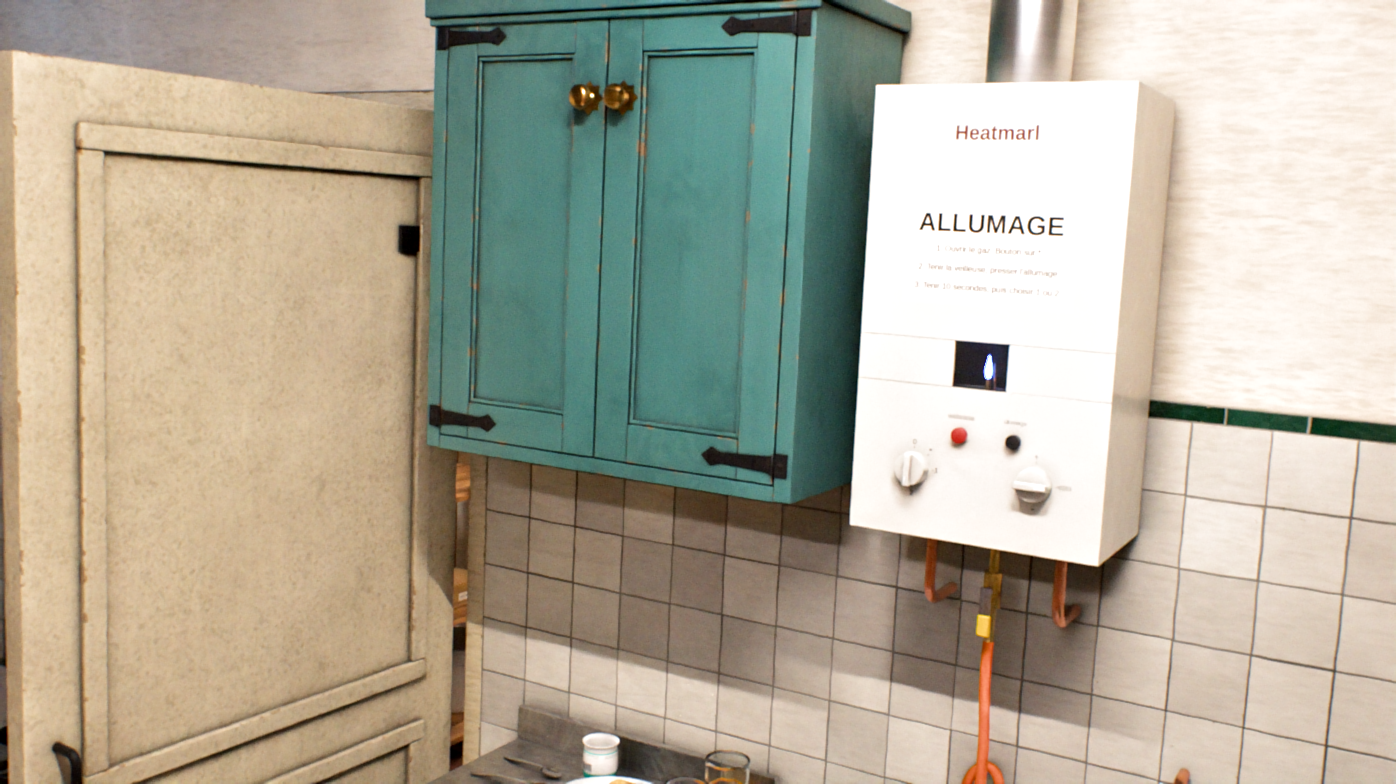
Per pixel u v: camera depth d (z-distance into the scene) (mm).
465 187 1948
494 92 1917
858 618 2002
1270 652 1703
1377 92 1593
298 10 2510
